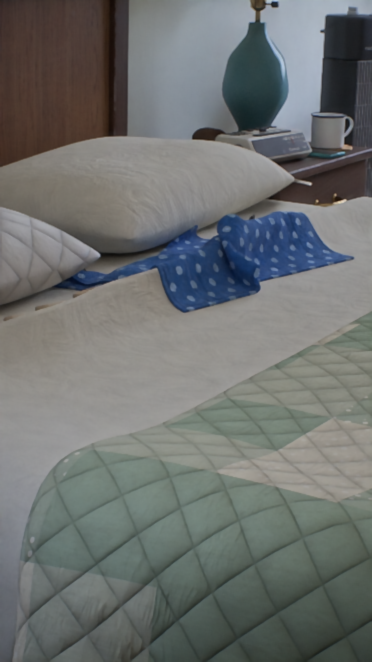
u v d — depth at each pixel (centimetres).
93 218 222.7
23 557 128.4
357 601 111.1
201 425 144.2
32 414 149.9
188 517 120.8
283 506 119.1
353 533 114.8
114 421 150.2
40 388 160.6
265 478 125.0
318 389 156.9
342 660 111.1
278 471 128.6
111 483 126.4
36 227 200.1
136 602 121.0
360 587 111.5
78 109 287.2
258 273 204.8
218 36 345.3
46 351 169.4
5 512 131.7
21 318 169.2
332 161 311.1
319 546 114.7
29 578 127.6
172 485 124.0
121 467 128.0
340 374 162.6
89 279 210.1
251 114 324.6
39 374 164.8
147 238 223.8
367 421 147.3
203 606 117.7
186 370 168.8
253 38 322.5
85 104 289.1
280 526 117.2
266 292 206.6
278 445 139.1
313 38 393.3
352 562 112.8
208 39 341.2
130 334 182.1
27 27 267.4
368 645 110.0
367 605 110.6
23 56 267.9
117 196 225.5
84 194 226.3
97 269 220.2
